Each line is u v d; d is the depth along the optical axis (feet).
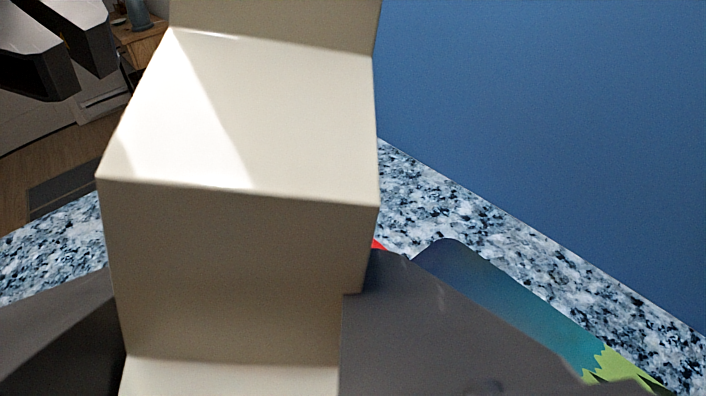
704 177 1.133
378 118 2.494
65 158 8.267
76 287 0.272
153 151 0.211
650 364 1.296
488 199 2.034
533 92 1.531
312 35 0.294
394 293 0.253
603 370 1.295
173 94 0.238
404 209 2.034
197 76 0.252
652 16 1.053
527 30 1.422
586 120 1.402
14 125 8.558
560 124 1.500
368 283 0.271
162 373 0.255
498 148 1.819
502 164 1.845
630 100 1.233
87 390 0.216
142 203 0.205
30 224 2.093
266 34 0.289
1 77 0.445
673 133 1.162
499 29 1.517
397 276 0.283
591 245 1.637
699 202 1.180
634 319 1.448
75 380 0.206
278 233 0.226
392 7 1.930
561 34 1.323
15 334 0.194
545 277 1.647
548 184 1.682
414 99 2.131
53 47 0.408
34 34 0.411
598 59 1.259
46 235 2.012
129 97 9.888
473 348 0.185
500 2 1.453
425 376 0.164
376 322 0.214
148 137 0.215
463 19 1.631
